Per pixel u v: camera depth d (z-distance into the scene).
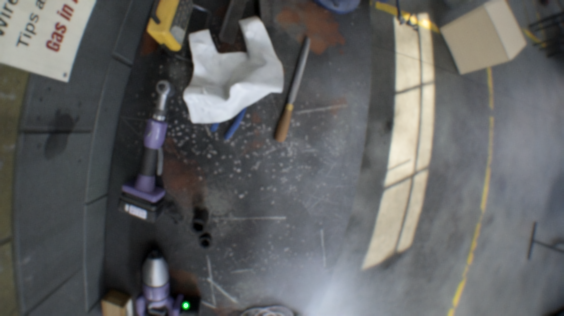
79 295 0.333
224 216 0.496
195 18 0.573
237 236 0.487
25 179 0.235
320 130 0.530
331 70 0.553
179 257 0.475
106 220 0.485
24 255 0.210
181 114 0.533
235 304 0.452
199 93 0.471
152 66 0.552
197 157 0.518
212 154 0.519
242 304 0.452
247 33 0.544
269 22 0.568
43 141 0.277
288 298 0.455
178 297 0.434
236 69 0.532
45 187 0.279
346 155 0.520
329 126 0.531
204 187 0.507
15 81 0.211
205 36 0.535
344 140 0.526
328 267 0.471
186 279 0.463
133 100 0.537
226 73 0.544
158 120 0.484
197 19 0.572
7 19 0.175
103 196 0.483
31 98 0.245
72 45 0.315
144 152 0.464
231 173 0.513
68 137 0.343
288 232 0.489
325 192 0.505
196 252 0.478
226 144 0.523
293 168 0.515
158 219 0.491
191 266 0.471
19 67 0.211
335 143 0.525
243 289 0.461
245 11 0.577
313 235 0.487
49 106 0.287
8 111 0.203
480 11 1.058
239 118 0.517
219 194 0.504
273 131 0.529
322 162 0.517
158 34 0.405
